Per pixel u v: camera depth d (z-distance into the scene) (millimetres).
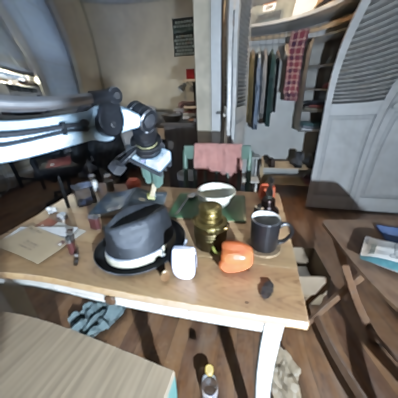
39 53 3464
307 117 2458
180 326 1199
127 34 4251
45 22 3620
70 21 3985
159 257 610
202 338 1135
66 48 3876
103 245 673
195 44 1842
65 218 830
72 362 440
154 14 4016
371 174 2021
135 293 515
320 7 1902
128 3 4051
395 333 1172
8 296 726
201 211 605
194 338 1136
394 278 630
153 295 509
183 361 1036
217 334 1151
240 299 491
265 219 646
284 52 2185
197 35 1809
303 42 2036
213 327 1187
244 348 1080
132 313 1280
